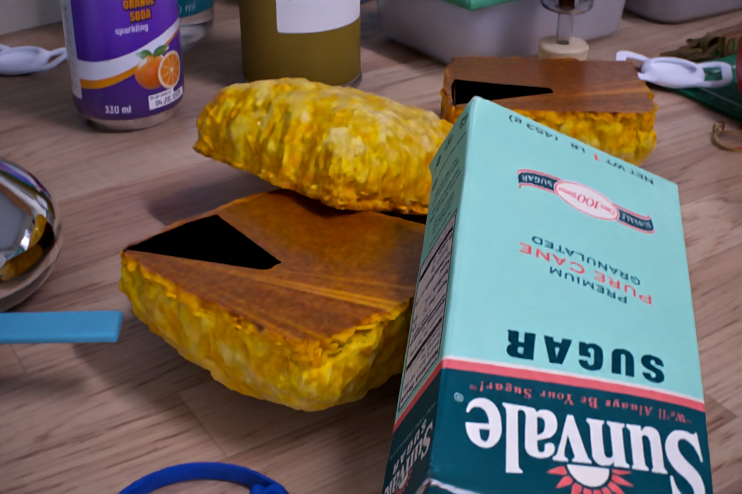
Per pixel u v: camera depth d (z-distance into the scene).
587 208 0.358
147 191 0.523
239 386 0.361
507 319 0.308
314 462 0.354
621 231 0.357
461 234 0.329
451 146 0.382
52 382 0.390
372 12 0.766
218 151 0.461
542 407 0.290
